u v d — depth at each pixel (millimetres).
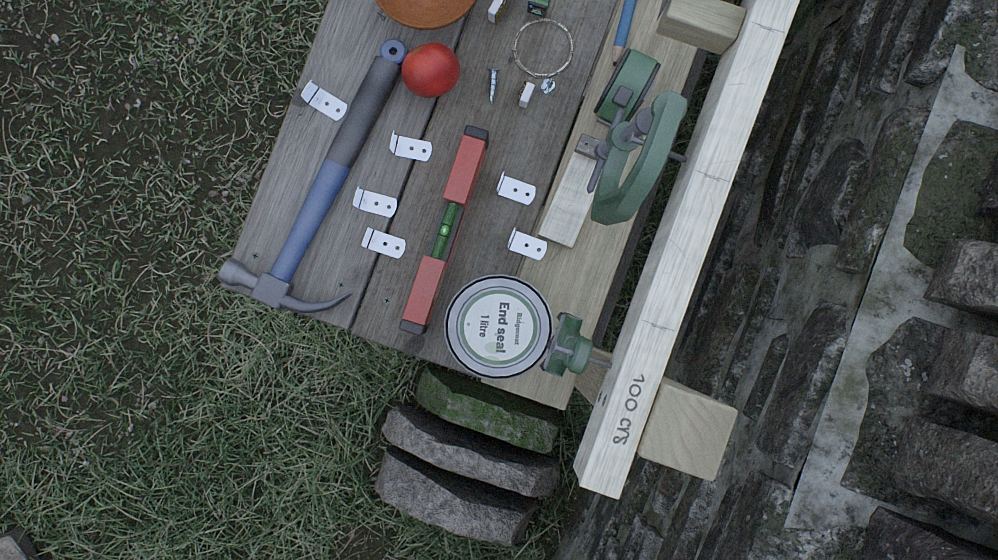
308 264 977
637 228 1401
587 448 566
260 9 1677
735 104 550
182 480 1640
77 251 1658
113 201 1654
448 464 1455
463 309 849
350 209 980
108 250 1646
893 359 838
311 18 1672
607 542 1302
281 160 982
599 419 560
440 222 942
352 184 981
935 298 821
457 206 931
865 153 966
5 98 1661
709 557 949
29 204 1663
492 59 988
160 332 1647
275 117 1669
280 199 980
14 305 1653
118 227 1661
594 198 723
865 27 1092
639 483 1273
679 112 571
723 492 1002
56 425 1637
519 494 1593
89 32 1673
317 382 1623
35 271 1656
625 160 717
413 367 1651
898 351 838
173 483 1626
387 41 966
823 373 849
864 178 893
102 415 1648
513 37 989
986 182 844
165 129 1668
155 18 1678
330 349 1632
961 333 798
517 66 988
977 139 846
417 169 983
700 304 1300
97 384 1647
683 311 544
